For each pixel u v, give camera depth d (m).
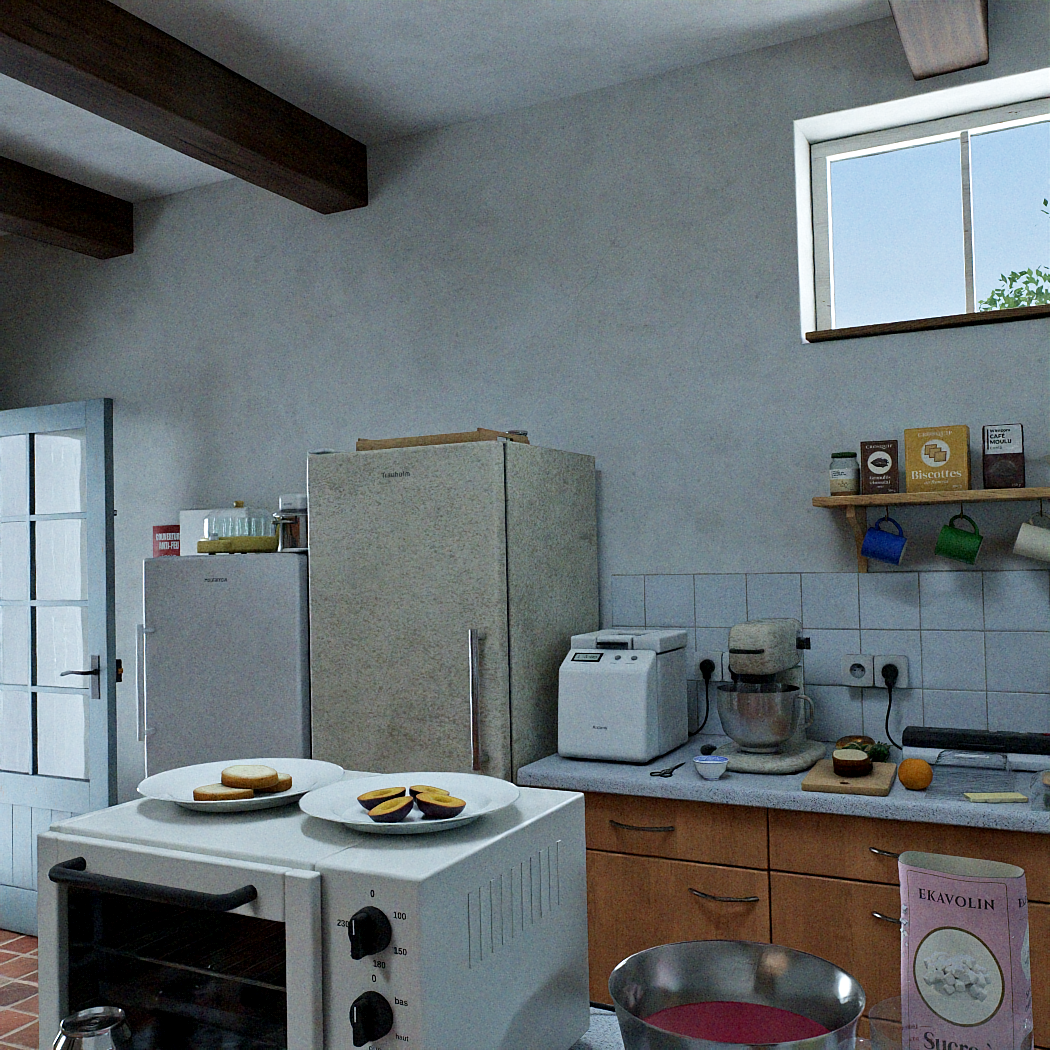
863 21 2.839
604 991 2.510
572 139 3.249
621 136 3.173
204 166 3.770
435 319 3.473
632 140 3.156
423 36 2.864
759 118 2.976
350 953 0.886
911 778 2.251
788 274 2.931
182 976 1.130
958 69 2.723
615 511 3.163
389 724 2.726
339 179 3.469
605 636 2.750
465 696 2.621
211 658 3.017
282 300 3.778
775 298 2.947
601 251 3.198
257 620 2.939
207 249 3.951
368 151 3.610
